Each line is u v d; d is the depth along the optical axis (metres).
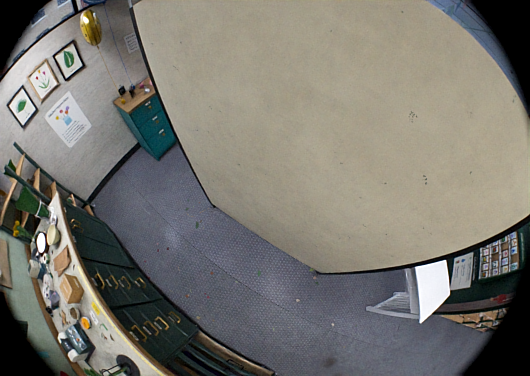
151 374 0.313
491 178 0.091
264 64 0.265
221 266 1.430
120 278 0.860
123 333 0.407
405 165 0.236
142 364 0.336
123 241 1.446
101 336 0.351
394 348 0.840
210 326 1.126
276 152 0.453
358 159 0.305
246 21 0.203
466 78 0.066
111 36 0.831
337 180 0.390
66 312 0.332
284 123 0.357
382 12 0.093
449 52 0.065
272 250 1.525
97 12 0.476
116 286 0.720
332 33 0.159
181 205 1.713
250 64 0.279
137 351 0.373
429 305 0.549
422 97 0.141
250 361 0.904
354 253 0.632
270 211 0.821
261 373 0.823
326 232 0.638
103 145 1.532
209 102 0.445
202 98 0.448
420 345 0.731
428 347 0.653
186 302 1.224
